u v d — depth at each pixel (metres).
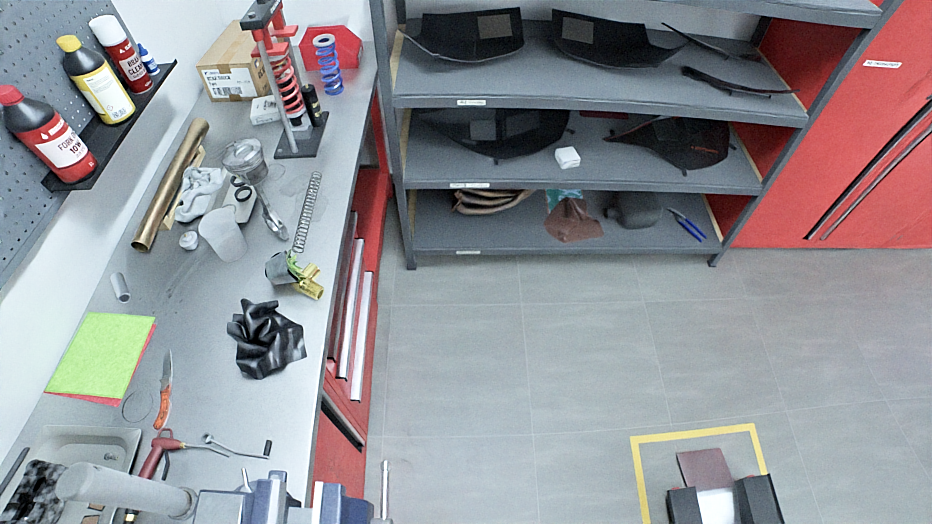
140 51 1.112
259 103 1.451
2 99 0.747
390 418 1.791
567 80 1.485
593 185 1.769
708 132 1.869
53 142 0.822
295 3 1.651
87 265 1.032
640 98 1.448
